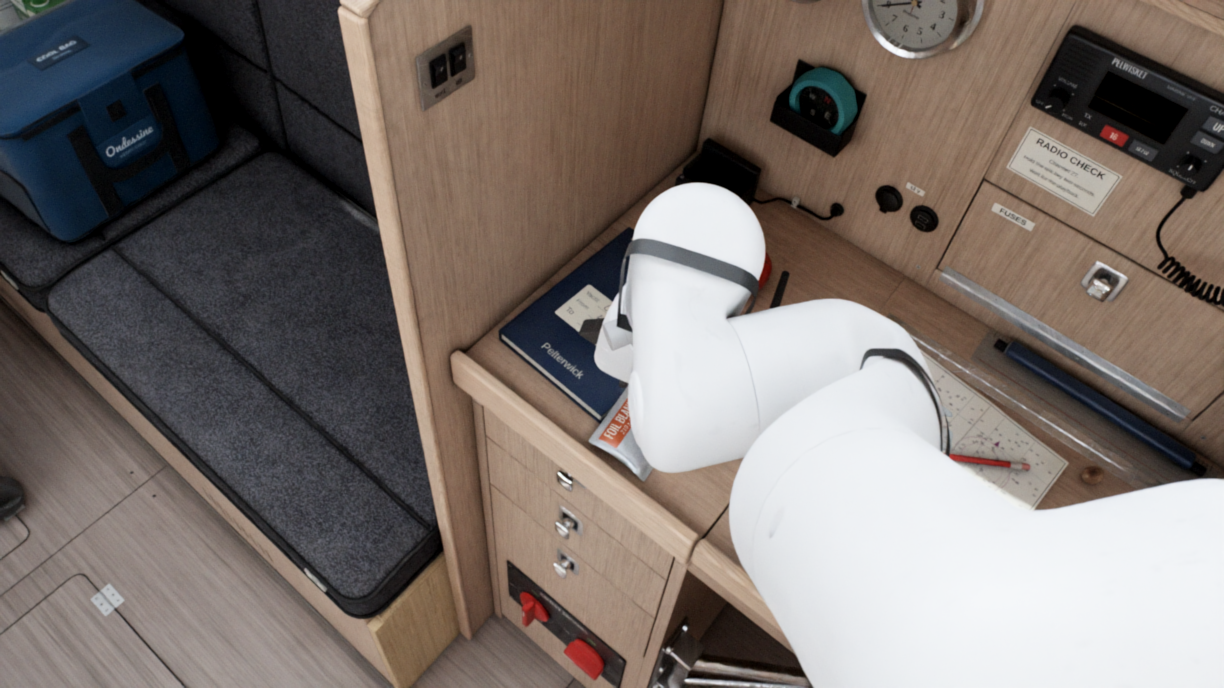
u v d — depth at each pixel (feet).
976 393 3.409
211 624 5.351
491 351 3.363
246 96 5.783
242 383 4.634
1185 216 2.851
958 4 2.805
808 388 1.482
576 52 2.868
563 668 5.379
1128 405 3.433
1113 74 2.668
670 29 3.305
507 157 2.874
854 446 0.974
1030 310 3.463
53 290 4.950
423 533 4.267
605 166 3.483
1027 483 3.191
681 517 3.018
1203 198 2.780
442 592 4.802
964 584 0.717
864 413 1.064
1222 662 0.665
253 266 5.099
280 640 5.331
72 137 4.727
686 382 1.464
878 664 0.725
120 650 5.215
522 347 3.313
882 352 1.262
